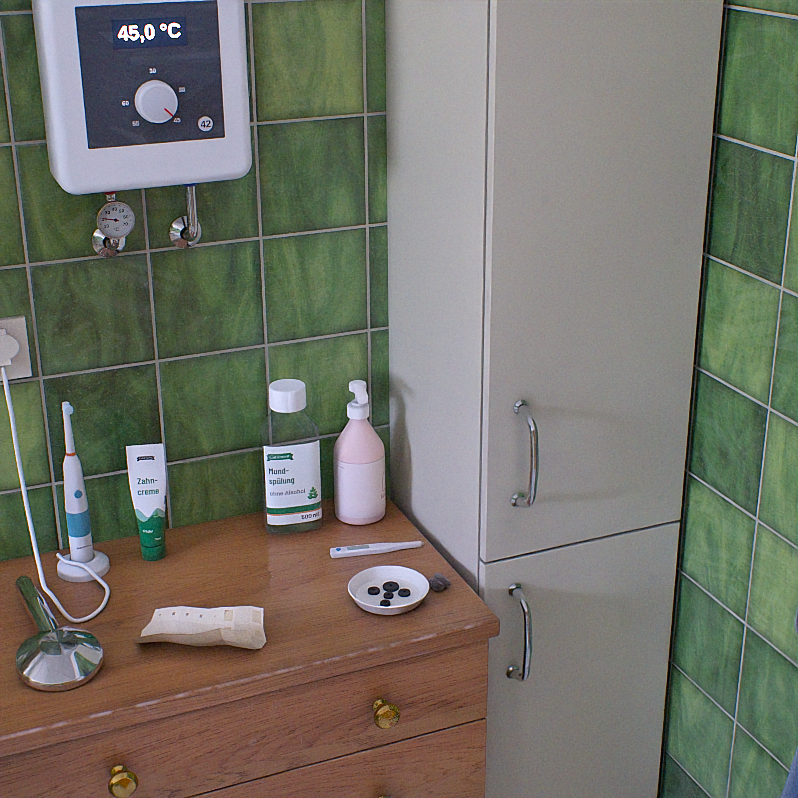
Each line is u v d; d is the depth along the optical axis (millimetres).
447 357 1709
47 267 1671
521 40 1464
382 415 1939
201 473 1857
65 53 1485
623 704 1888
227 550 1805
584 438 1693
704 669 1834
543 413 1654
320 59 1714
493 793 1850
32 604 1617
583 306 1621
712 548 1770
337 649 1579
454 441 1730
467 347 1645
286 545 1817
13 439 1633
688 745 1904
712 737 1841
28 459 1750
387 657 1592
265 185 1745
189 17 1523
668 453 1757
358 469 1833
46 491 1777
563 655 1810
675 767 1949
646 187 1596
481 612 1654
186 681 1520
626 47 1519
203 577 1738
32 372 1711
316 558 1783
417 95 1669
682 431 1753
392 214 1810
